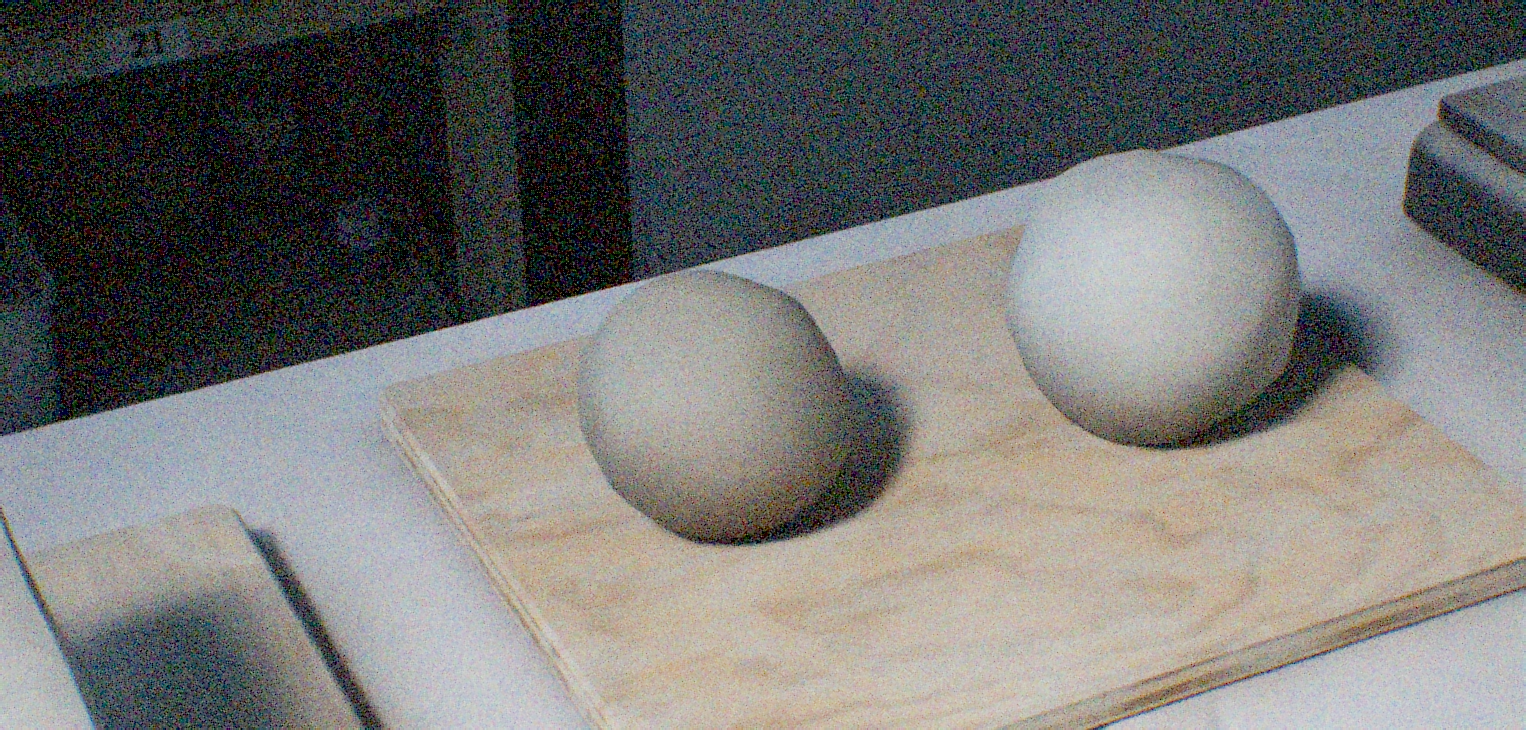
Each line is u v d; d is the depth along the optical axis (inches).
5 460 28.48
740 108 84.99
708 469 25.10
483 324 30.76
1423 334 30.30
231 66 99.71
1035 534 26.26
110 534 26.19
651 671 24.50
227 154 98.02
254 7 80.22
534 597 25.48
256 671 24.33
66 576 25.61
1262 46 93.45
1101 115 91.70
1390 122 34.79
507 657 25.48
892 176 88.94
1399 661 25.29
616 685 24.33
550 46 105.23
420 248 96.63
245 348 89.64
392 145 104.19
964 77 88.35
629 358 25.31
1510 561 25.92
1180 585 25.53
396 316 91.33
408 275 93.72
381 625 25.93
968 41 87.73
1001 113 89.74
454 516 26.98
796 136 86.45
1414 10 95.79
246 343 89.92
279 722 23.71
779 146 86.34
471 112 85.02
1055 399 27.38
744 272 31.71
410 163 104.91
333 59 98.47
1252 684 25.01
